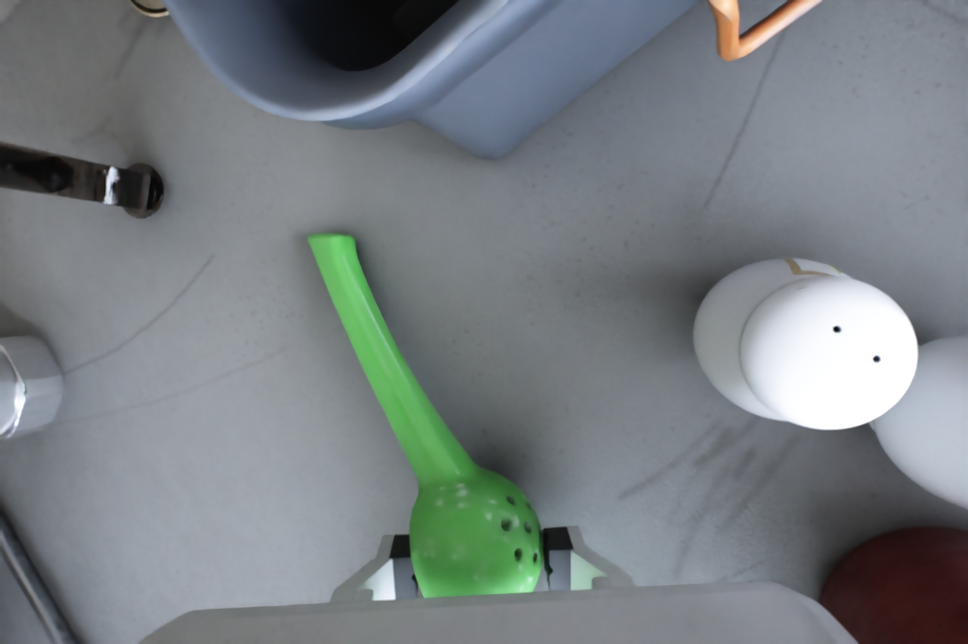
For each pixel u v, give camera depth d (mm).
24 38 284
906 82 185
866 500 198
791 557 206
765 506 207
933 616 153
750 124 199
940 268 187
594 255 217
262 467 265
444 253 233
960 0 180
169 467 280
